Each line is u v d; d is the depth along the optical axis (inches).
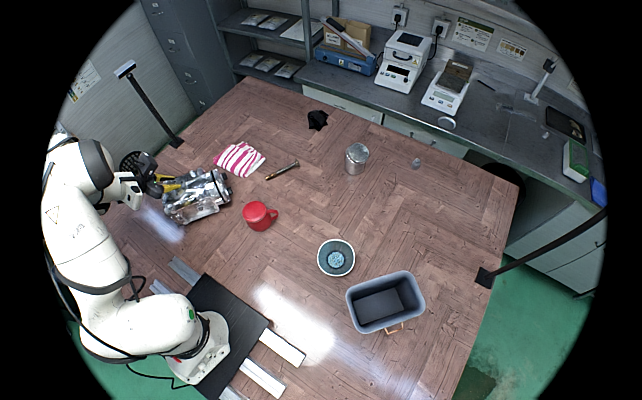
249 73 78.80
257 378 26.96
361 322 30.81
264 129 47.35
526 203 62.83
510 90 51.69
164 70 80.87
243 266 34.92
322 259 33.95
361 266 34.33
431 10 50.01
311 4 63.38
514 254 63.73
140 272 34.84
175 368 24.90
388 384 27.52
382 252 35.15
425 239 35.81
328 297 32.56
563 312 60.41
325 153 43.99
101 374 56.56
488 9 37.52
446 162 42.18
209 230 37.74
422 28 54.41
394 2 52.74
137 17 62.41
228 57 77.22
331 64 56.96
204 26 67.45
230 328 29.42
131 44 66.07
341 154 43.75
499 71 51.60
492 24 44.67
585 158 39.16
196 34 66.70
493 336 59.59
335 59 54.81
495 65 51.10
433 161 42.36
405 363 28.50
